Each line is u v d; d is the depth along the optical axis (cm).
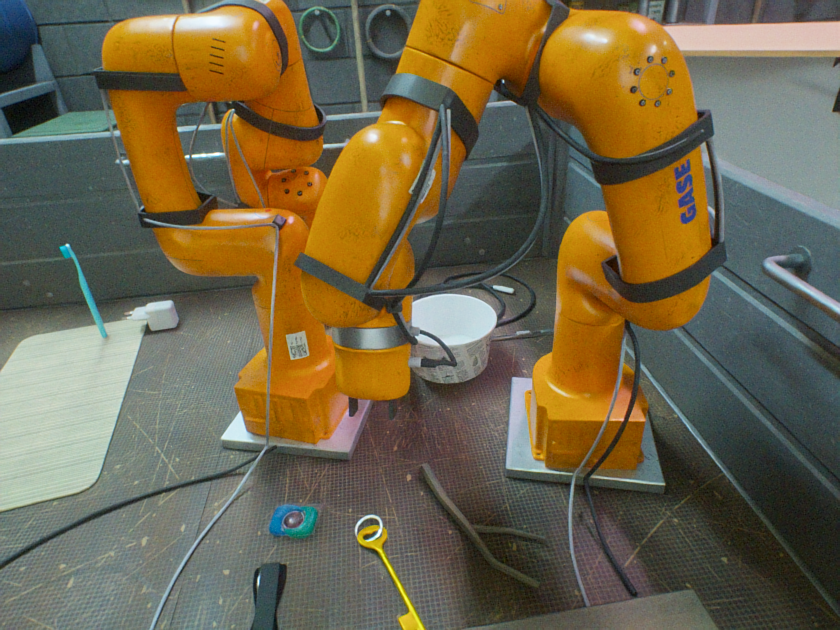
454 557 56.7
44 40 239.1
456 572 55.3
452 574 55.1
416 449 70.3
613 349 60.2
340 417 73.2
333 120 99.1
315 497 64.5
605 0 255.6
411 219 41.2
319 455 69.7
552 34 41.0
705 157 64.2
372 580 55.0
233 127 67.0
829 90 133.8
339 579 55.3
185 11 234.0
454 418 75.0
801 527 53.8
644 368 82.5
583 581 53.7
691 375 70.0
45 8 233.5
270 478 67.5
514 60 43.1
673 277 44.2
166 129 58.4
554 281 107.7
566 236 57.9
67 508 65.4
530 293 103.3
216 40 51.3
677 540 57.1
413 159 40.6
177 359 91.4
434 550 57.6
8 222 101.8
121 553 59.6
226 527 61.6
